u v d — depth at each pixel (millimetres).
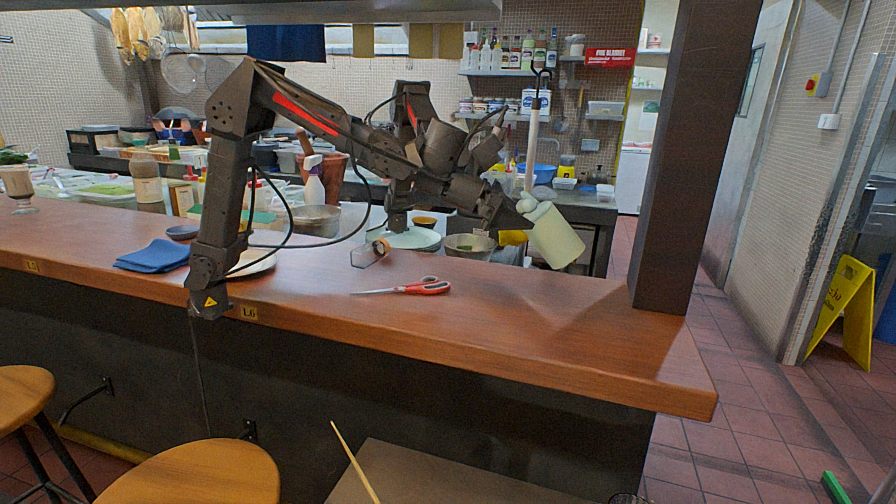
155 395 1524
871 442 1868
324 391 1259
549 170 3076
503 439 1111
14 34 3274
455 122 3480
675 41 801
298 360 1255
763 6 4924
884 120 1973
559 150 3297
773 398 2129
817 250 2204
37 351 1678
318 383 1257
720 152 748
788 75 2764
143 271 948
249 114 669
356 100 3688
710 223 3760
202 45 3988
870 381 2293
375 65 3545
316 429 1318
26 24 3334
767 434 1892
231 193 707
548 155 3333
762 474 1684
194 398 1460
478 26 3213
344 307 839
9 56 3263
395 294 902
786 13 2808
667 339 767
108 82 3955
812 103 2418
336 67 3655
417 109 976
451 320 805
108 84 3957
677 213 798
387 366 1158
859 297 2364
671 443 1822
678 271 827
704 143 751
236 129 652
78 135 3636
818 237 2188
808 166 2367
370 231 1331
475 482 723
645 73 5496
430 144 667
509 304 876
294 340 1236
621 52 2725
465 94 3390
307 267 1024
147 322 1417
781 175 2669
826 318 2392
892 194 2441
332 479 1364
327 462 1348
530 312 846
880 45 1906
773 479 1663
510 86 3269
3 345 1744
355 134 667
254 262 798
